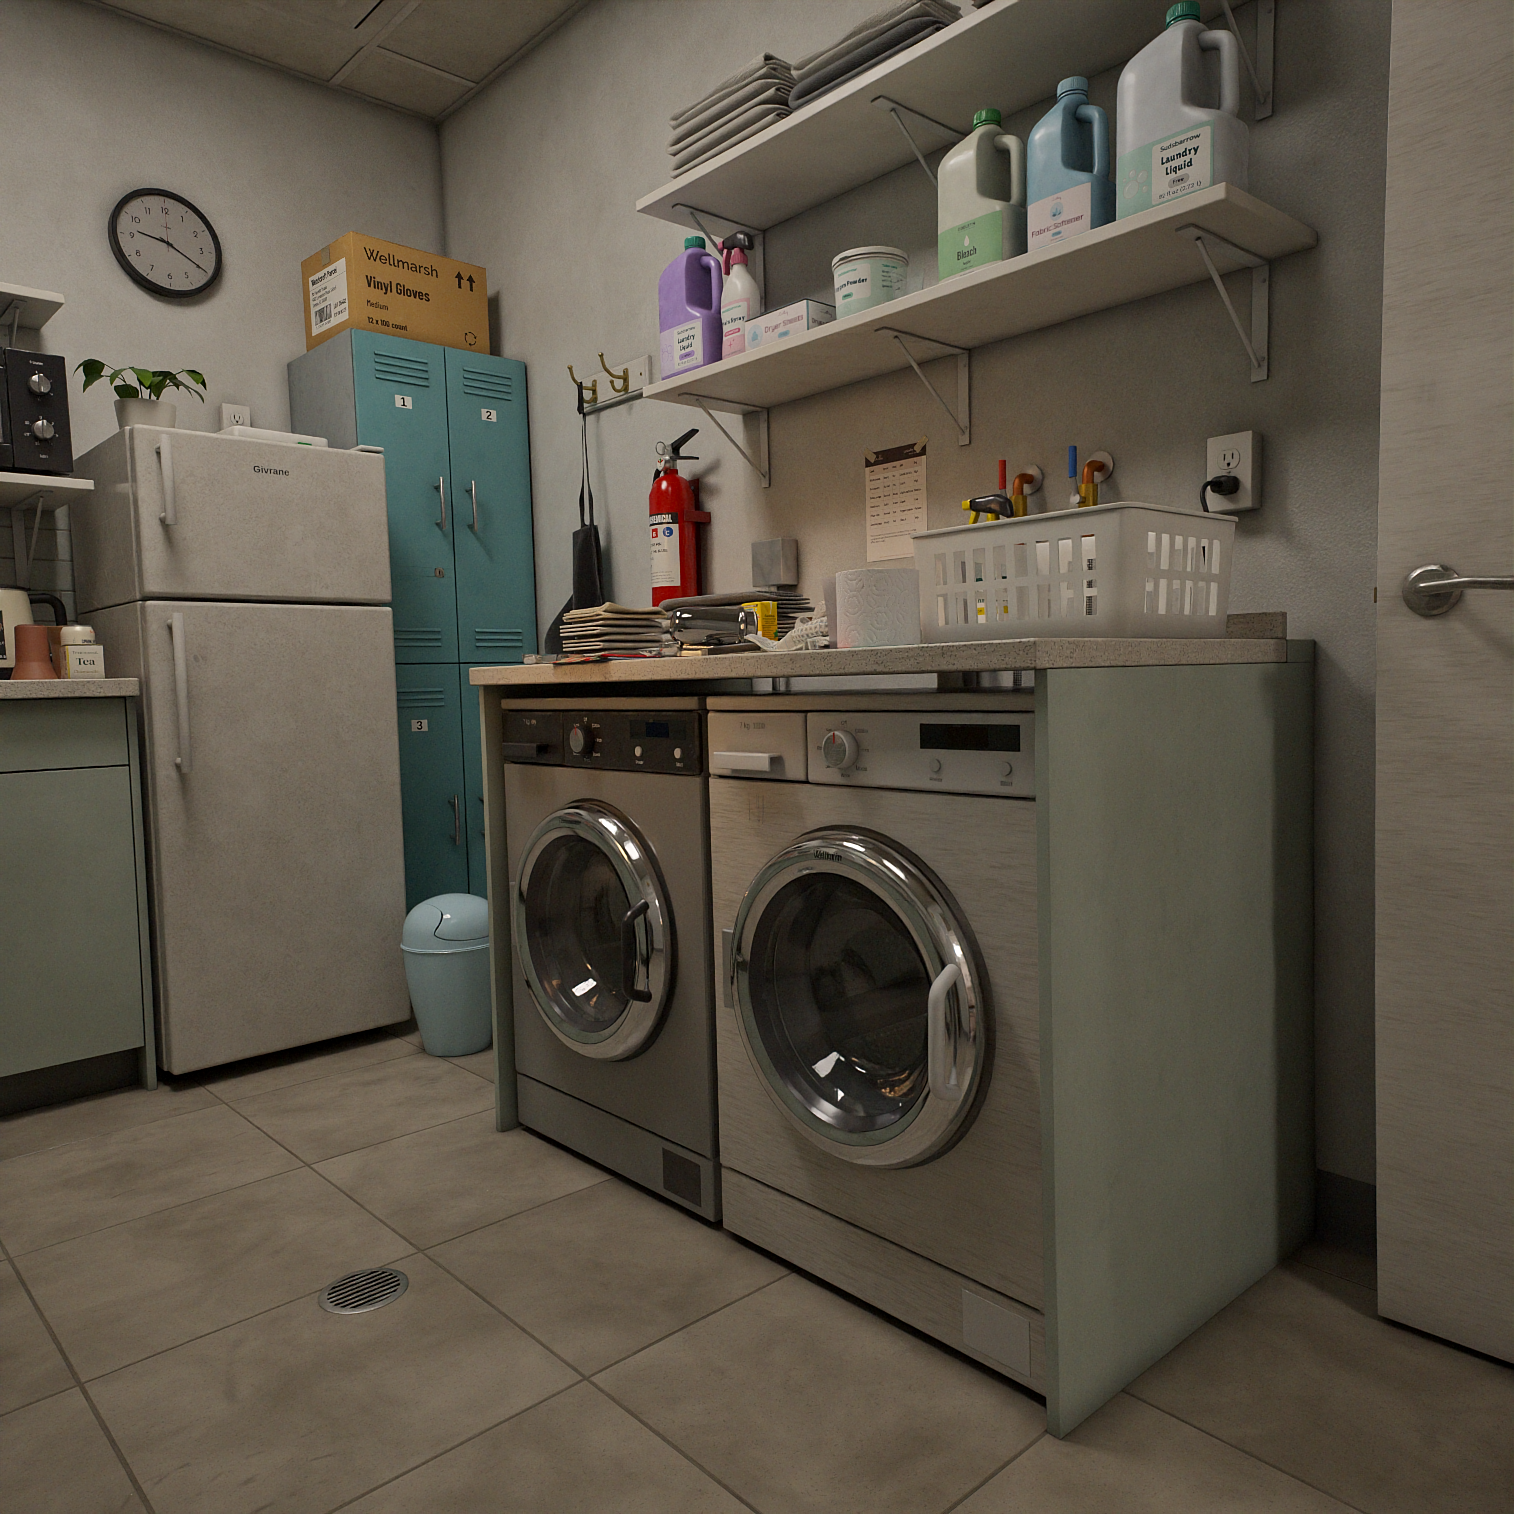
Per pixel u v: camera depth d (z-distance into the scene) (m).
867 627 1.507
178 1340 1.587
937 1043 1.348
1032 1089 1.360
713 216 2.456
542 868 2.095
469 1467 1.310
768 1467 1.294
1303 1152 1.753
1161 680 1.438
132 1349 1.571
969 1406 1.390
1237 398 1.800
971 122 2.089
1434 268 1.426
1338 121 1.675
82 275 2.959
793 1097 1.609
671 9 2.738
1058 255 1.700
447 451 3.140
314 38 3.122
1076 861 1.322
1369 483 1.668
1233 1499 1.234
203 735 2.560
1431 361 1.433
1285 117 1.727
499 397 3.236
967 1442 1.327
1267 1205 1.675
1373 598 1.673
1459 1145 1.466
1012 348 2.095
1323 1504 1.227
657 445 2.882
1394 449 1.467
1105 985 1.371
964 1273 1.455
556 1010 2.065
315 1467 1.321
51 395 2.586
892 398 2.310
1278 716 1.659
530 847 2.082
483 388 3.205
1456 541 1.425
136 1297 1.703
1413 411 1.450
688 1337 1.547
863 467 2.378
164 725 2.507
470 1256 1.782
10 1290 1.741
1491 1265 1.452
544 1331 1.572
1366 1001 1.715
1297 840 1.713
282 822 2.679
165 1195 2.040
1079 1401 1.353
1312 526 1.729
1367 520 1.673
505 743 2.162
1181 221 1.586
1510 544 1.386
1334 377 1.695
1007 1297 1.412
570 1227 1.864
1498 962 1.422
